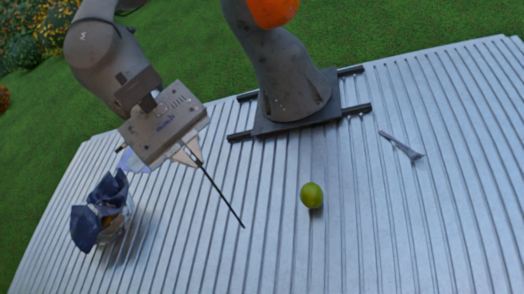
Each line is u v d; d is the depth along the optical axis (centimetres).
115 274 102.0
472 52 114.0
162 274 96.2
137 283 96.7
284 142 117.2
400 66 123.2
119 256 107.6
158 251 102.9
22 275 116.7
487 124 90.3
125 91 50.4
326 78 129.2
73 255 114.8
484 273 63.7
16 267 244.1
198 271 92.9
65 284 105.8
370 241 81.2
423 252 73.6
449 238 73.1
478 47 114.6
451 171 85.2
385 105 113.8
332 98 119.8
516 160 78.9
